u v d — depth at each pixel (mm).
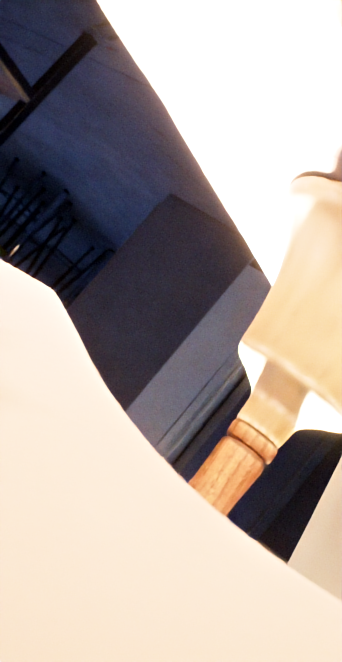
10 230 7537
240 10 239
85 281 5415
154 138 3253
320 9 212
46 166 4794
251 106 286
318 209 292
